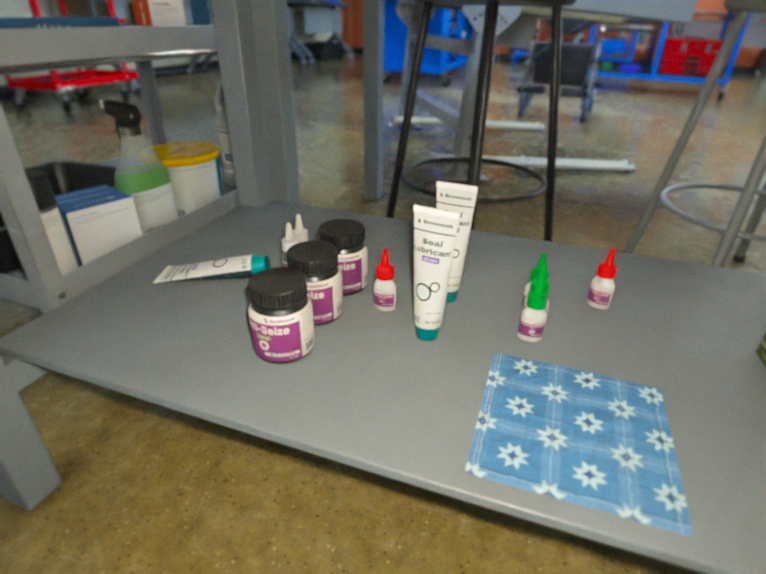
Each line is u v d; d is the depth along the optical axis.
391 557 0.554
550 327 0.606
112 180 1.145
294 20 6.900
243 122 0.883
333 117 2.985
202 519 0.591
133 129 0.872
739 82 5.636
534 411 0.473
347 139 2.451
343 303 0.647
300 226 0.698
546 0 0.885
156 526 0.581
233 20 0.797
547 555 0.559
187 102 3.420
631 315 0.634
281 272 0.528
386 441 0.437
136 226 0.877
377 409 0.473
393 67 4.353
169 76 4.878
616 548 0.567
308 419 0.460
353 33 8.342
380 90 1.483
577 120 3.074
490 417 0.464
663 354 0.560
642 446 0.435
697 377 0.524
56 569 0.531
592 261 0.775
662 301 0.667
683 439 0.445
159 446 0.690
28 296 0.747
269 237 0.835
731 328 0.611
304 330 0.522
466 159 1.364
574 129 2.809
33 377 0.571
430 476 0.405
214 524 0.586
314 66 6.091
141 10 0.846
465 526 0.590
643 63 7.125
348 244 0.626
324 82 4.594
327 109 3.242
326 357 0.544
